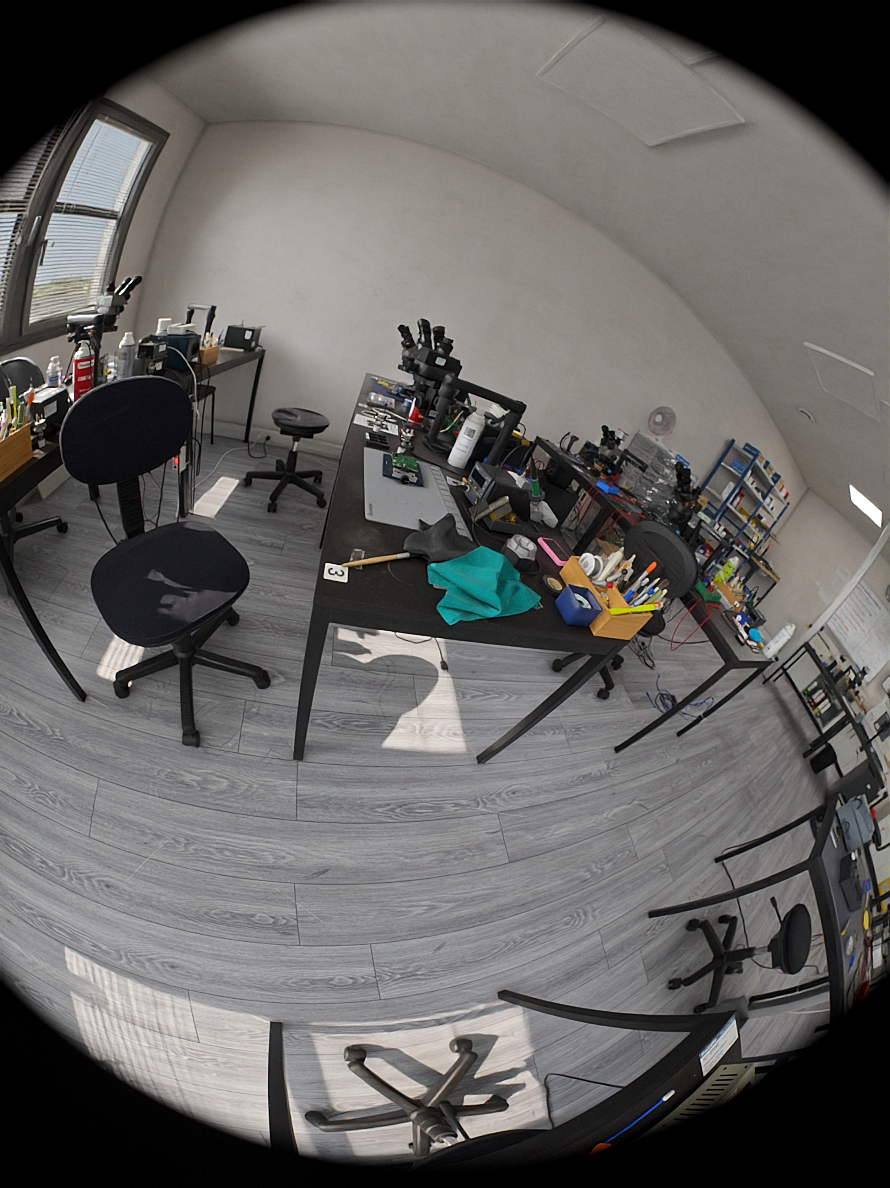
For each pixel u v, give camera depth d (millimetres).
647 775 1318
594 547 3131
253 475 1773
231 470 1886
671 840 1044
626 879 867
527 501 888
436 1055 259
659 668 2080
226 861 577
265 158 805
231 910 475
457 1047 276
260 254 1370
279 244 1356
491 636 598
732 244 771
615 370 2326
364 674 1244
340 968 455
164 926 338
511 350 2174
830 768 2049
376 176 1121
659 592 632
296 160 891
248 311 1640
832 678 2043
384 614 512
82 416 397
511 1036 331
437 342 1026
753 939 531
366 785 927
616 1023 187
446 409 992
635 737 1299
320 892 620
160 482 1527
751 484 2831
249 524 1594
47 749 462
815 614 3325
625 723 1549
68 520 1027
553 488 2512
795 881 804
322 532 1682
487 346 2138
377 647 1366
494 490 830
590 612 641
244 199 1016
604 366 2300
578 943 638
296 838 717
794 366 1396
